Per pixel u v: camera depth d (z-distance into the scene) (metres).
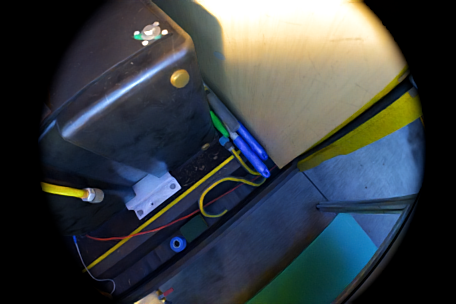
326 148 0.483
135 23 0.260
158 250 0.646
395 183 1.124
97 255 0.511
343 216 0.850
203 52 0.531
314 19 0.188
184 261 0.603
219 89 0.624
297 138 0.393
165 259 0.637
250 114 0.532
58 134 0.233
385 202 0.557
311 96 0.277
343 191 1.116
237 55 0.384
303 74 0.262
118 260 0.523
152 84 0.254
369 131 0.326
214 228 0.638
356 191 1.114
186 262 0.609
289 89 0.313
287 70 0.286
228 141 0.620
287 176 0.708
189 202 0.583
